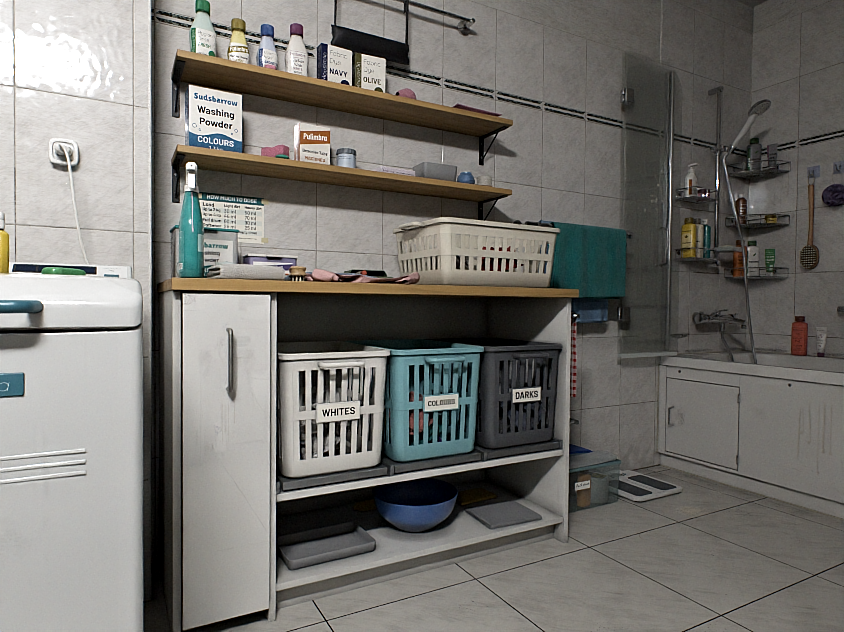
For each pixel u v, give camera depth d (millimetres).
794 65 2913
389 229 2049
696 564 1729
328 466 1483
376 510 1915
